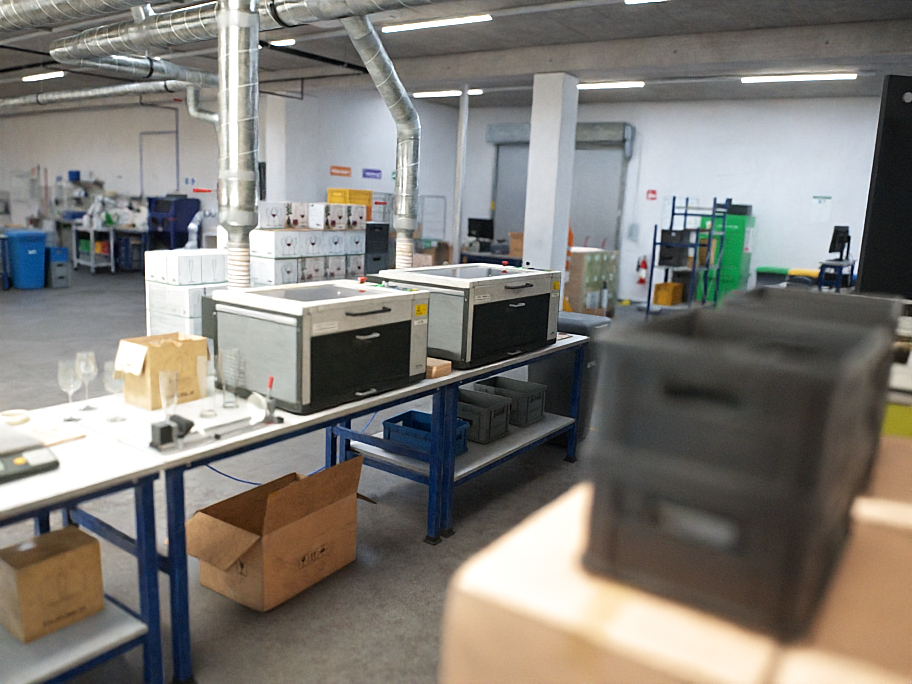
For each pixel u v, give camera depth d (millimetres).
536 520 1129
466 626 936
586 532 957
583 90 11682
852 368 757
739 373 805
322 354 2774
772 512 803
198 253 6075
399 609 3000
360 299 2906
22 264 11156
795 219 11403
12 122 17692
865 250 4172
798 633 807
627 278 13157
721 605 859
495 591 916
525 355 4059
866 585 966
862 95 10520
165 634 2737
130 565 3227
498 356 3836
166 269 5896
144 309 10016
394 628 2864
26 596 2131
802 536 794
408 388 3234
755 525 824
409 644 2764
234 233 3392
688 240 9813
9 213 18295
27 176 17553
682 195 12385
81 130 15866
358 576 3247
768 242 11684
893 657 804
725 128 11830
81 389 5964
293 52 8446
